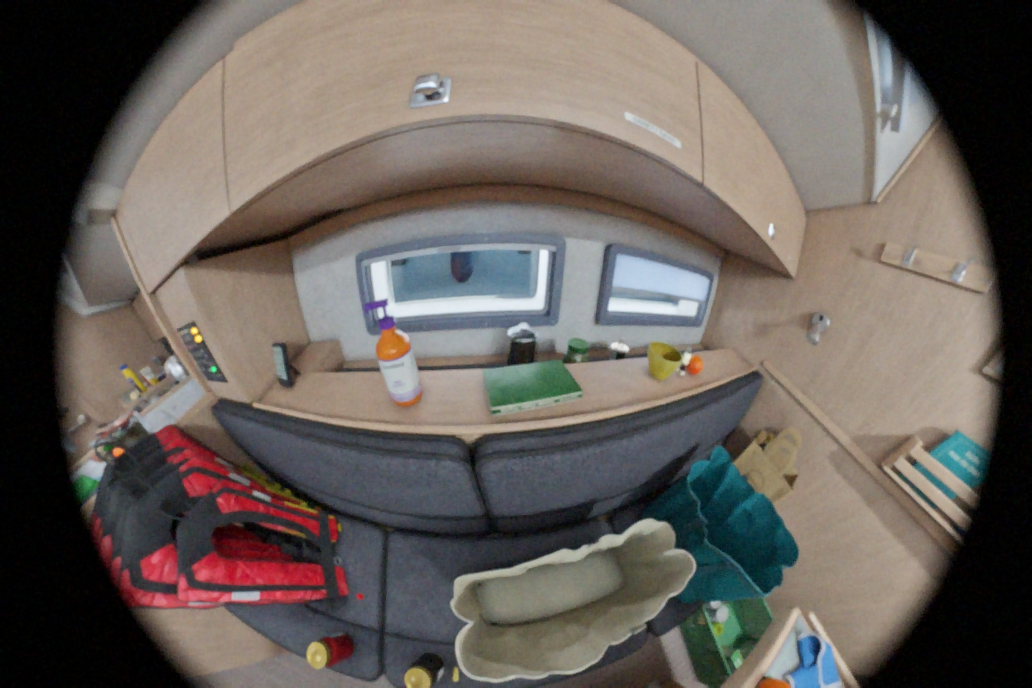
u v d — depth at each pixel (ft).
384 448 0.906
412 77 0.195
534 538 1.540
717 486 1.151
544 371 1.543
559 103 0.350
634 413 1.298
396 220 1.485
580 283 2.155
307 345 1.711
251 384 0.715
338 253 1.441
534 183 1.446
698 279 2.252
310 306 1.589
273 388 0.984
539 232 1.827
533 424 1.167
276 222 0.634
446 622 0.588
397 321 1.975
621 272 2.064
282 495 0.706
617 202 1.678
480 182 1.384
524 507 1.266
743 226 0.723
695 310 2.644
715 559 0.521
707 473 1.332
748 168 0.418
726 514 0.915
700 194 0.655
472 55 0.186
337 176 0.464
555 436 1.117
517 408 1.281
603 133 0.429
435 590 0.857
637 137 0.425
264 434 0.629
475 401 1.352
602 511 1.714
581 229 1.859
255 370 0.785
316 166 0.291
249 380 0.694
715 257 2.180
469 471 1.013
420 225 1.578
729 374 1.674
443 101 0.289
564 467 1.063
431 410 1.243
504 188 1.505
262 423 0.625
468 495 1.106
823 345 0.658
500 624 0.658
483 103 0.326
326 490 0.997
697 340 2.955
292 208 0.493
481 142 0.582
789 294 1.092
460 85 0.263
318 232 1.184
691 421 1.224
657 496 1.831
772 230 0.633
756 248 0.986
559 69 0.253
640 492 1.697
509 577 1.120
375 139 0.332
